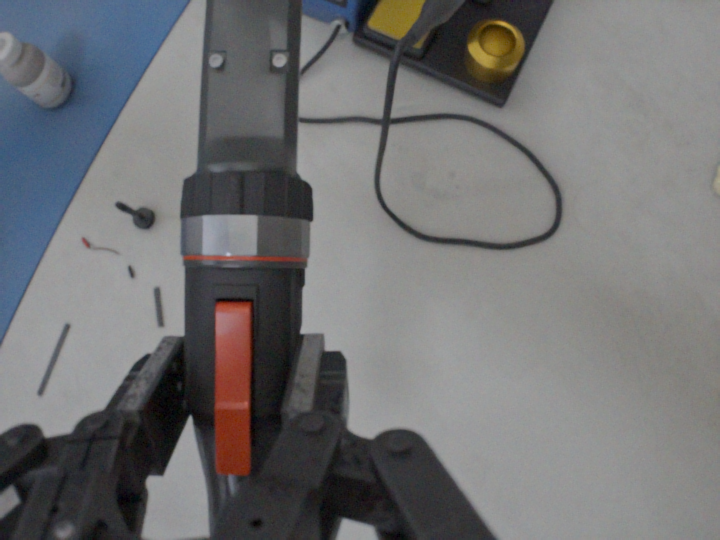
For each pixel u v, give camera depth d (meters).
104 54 0.427
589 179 0.395
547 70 0.408
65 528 0.081
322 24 0.422
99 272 0.405
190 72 0.422
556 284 0.387
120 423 0.115
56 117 0.422
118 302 0.401
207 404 0.138
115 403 0.130
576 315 0.383
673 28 0.408
